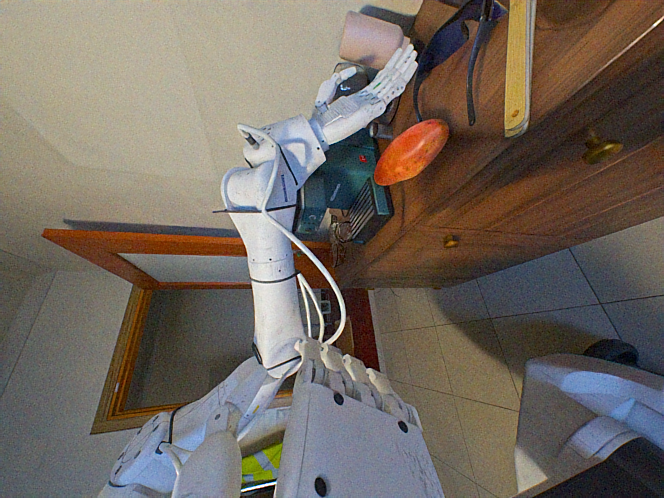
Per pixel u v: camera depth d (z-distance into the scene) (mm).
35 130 675
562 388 534
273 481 1326
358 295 2665
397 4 476
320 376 122
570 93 225
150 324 3178
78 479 1301
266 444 1581
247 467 1306
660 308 614
